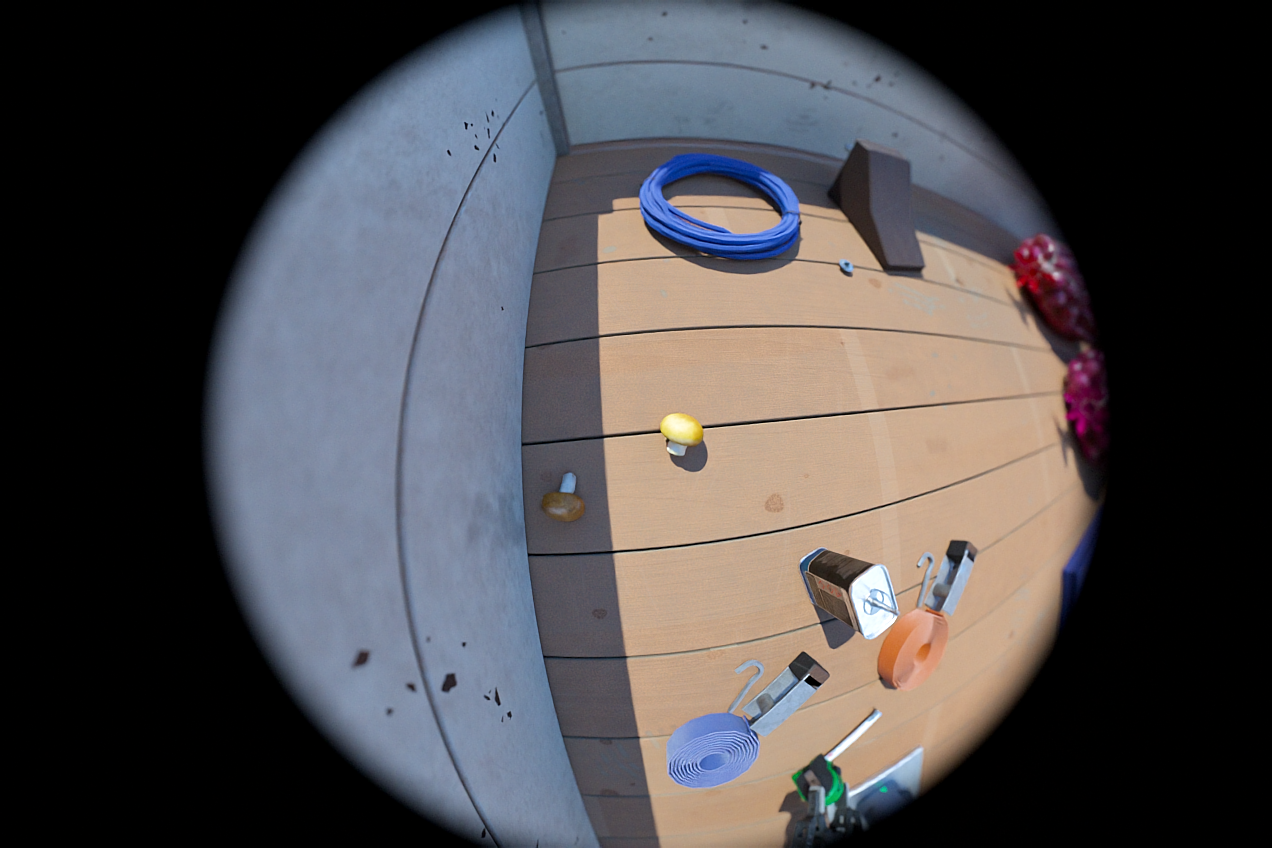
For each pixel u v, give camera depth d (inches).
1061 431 13.59
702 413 13.54
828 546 12.17
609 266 15.44
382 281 4.65
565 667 10.86
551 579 11.84
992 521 12.09
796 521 12.46
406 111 3.50
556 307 14.81
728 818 8.16
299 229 2.22
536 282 15.24
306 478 2.90
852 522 12.40
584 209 16.72
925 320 15.24
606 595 11.74
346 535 3.57
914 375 14.22
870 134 15.82
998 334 15.52
